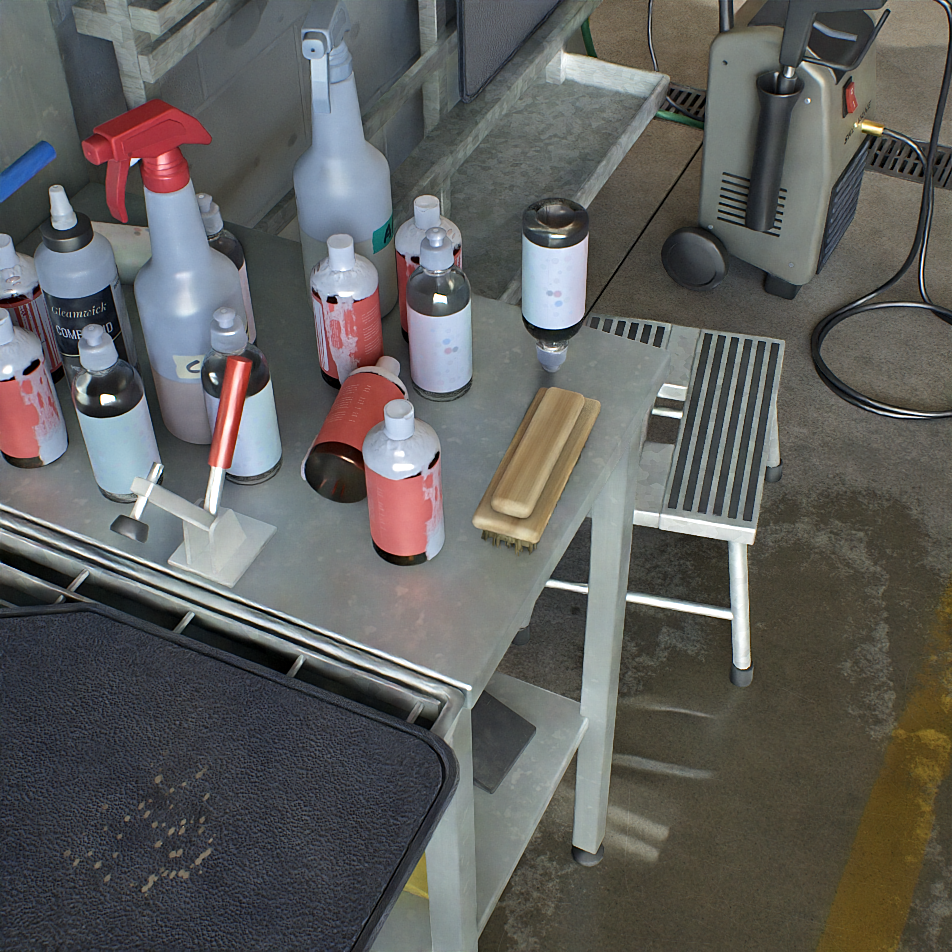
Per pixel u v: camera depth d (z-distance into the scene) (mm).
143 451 1180
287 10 1838
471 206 2331
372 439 1092
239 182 1858
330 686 1124
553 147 2446
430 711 1076
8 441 1218
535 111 2524
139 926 938
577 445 1201
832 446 2470
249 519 1190
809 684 2126
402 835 981
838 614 2216
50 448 1233
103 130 1048
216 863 968
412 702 1079
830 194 2556
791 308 2728
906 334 2671
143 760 1026
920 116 3180
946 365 2609
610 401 1290
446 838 1250
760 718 2086
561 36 2313
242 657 1153
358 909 944
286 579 1151
